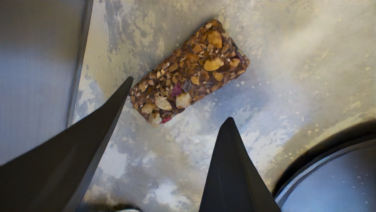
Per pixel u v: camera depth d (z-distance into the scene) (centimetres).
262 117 15.4
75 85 18.1
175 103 14.5
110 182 25.2
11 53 11.6
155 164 21.3
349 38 11.7
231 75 12.4
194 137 18.1
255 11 12.0
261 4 11.8
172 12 13.2
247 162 10.1
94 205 29.0
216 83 13.0
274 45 12.7
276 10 11.7
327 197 17.3
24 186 5.5
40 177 5.7
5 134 14.8
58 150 6.4
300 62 12.8
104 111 8.2
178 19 13.3
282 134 15.7
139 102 15.3
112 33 15.0
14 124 14.8
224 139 12.0
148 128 19.0
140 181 23.5
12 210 5.2
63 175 5.9
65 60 15.4
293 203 18.7
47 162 6.0
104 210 29.0
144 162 21.5
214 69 12.5
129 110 18.4
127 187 24.8
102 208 28.9
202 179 20.6
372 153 14.5
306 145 15.6
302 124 14.8
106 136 8.1
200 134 17.7
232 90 14.9
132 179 23.7
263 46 12.8
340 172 15.8
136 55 15.4
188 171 20.5
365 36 11.5
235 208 9.3
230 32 12.9
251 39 12.8
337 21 11.4
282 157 16.7
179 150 19.4
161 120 15.8
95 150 6.9
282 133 15.6
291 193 18.2
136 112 18.3
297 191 17.9
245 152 10.6
